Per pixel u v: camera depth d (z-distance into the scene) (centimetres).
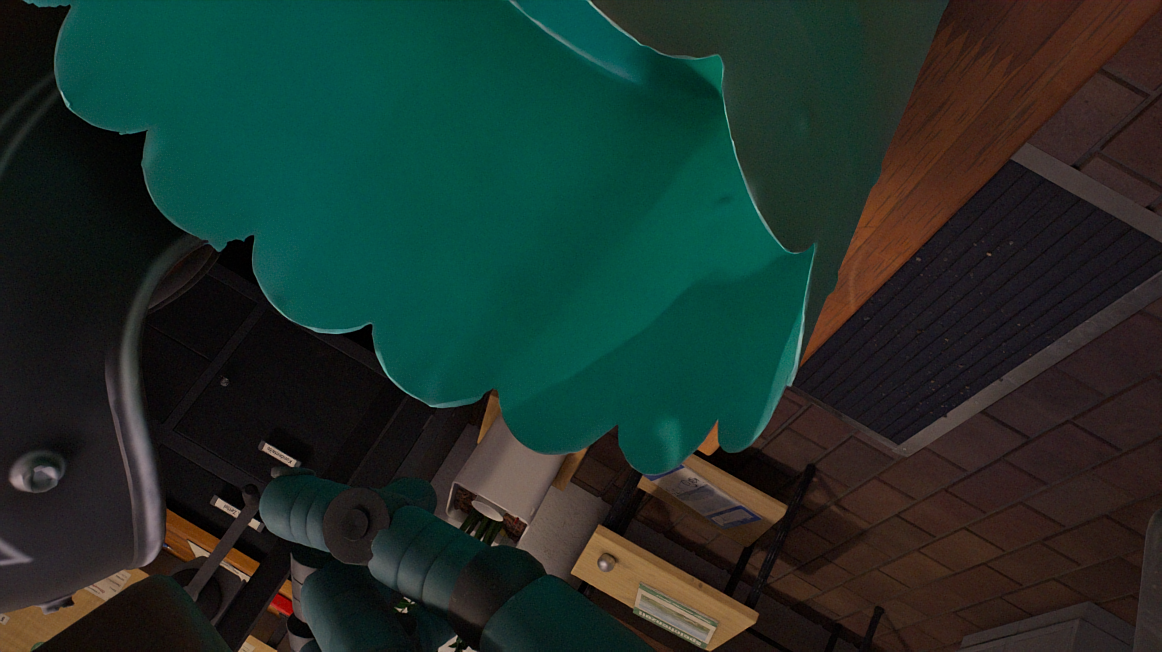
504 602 22.0
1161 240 158.9
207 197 29.8
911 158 32.5
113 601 10.4
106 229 30.0
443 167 33.5
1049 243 170.5
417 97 33.4
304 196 31.4
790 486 287.3
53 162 28.9
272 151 30.9
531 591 22.0
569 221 33.4
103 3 25.6
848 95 19.1
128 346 30.7
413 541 23.3
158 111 28.3
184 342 293.6
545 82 35.2
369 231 32.2
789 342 23.9
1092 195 158.5
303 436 289.4
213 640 10.2
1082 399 198.5
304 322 31.1
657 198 33.2
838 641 362.5
